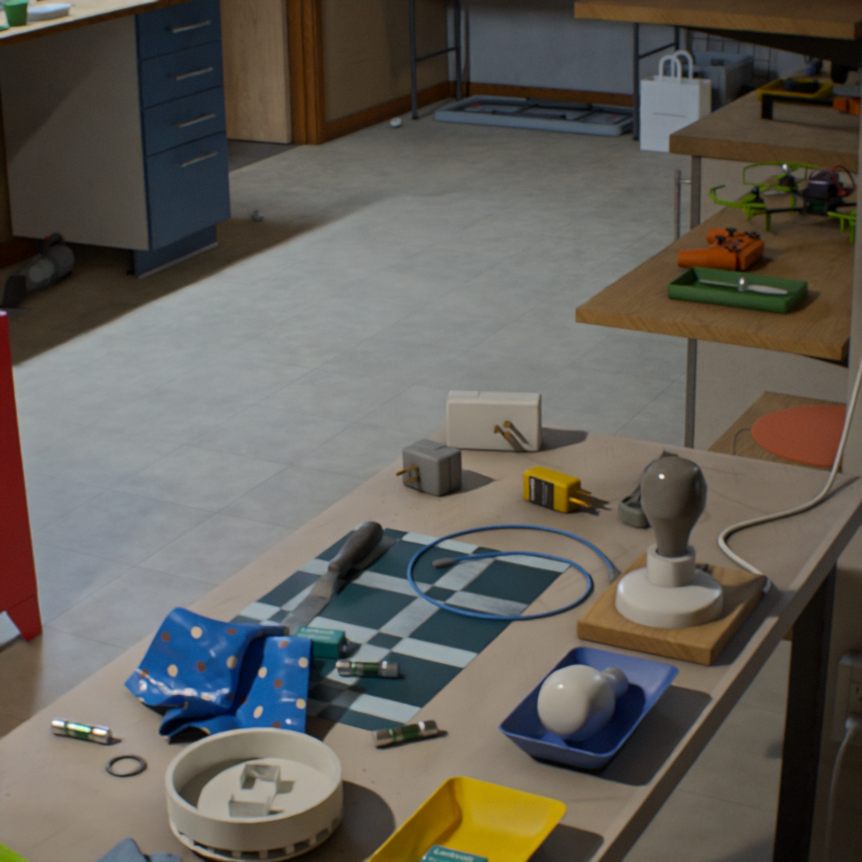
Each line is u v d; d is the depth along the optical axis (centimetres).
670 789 138.2
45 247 556.3
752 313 226.5
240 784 131.0
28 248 591.9
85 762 139.4
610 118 784.3
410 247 588.9
